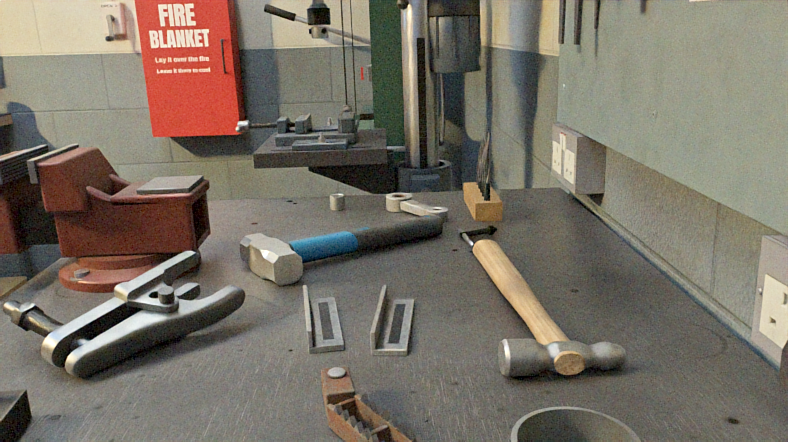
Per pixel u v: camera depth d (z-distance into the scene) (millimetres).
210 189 2867
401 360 593
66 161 779
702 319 655
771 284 509
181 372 586
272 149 1331
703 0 614
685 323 647
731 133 576
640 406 511
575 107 1029
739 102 561
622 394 528
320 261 856
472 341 624
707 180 621
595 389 536
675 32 676
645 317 663
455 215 1045
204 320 645
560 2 981
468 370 572
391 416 508
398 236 901
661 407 509
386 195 1186
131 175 2842
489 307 698
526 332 639
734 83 568
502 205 1093
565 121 1088
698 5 627
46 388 569
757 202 540
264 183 2866
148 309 631
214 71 2615
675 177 688
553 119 1303
